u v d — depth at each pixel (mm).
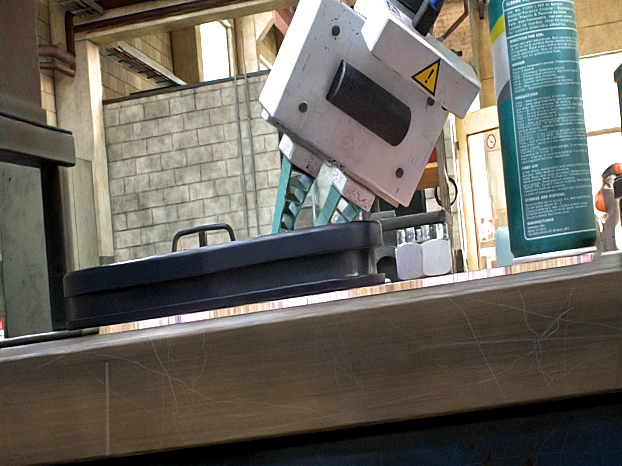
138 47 11984
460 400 434
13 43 857
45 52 8729
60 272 902
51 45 8788
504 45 719
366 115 772
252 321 451
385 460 454
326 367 444
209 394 452
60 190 904
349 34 760
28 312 7934
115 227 9536
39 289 7924
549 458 443
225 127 9389
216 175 9390
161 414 455
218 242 9373
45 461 463
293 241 709
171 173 9459
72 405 462
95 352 460
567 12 714
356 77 763
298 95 759
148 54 12356
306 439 468
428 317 437
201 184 9411
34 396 465
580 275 428
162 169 9476
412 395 437
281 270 720
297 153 776
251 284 733
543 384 429
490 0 732
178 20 9171
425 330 437
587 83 24550
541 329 429
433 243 864
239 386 449
